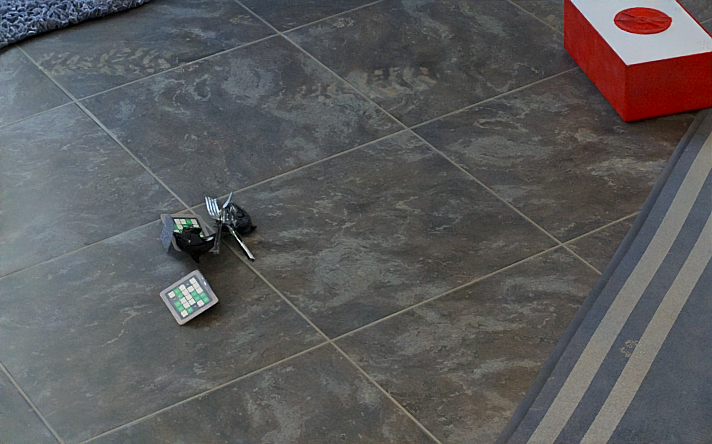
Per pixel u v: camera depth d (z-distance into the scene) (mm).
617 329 2663
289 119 3176
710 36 3141
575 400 2538
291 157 3076
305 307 2736
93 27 3474
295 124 3162
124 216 2947
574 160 3045
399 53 3355
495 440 2480
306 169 3045
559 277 2779
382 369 2612
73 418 2540
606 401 2533
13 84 3306
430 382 2585
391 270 2807
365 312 2722
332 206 2953
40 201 2989
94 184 3026
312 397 2565
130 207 2967
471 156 3063
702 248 2823
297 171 3040
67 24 3470
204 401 2564
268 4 3527
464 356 2631
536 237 2867
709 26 3412
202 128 3160
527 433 2484
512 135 3114
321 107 3206
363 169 3040
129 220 2937
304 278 2796
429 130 3134
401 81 3272
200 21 3479
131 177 3040
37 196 3002
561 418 2507
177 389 2587
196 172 3047
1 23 3460
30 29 3438
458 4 3505
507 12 3474
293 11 3500
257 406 2553
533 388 2560
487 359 2623
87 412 2550
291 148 3099
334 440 2490
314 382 2592
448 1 3516
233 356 2645
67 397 2578
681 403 2523
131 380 2606
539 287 2760
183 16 3497
